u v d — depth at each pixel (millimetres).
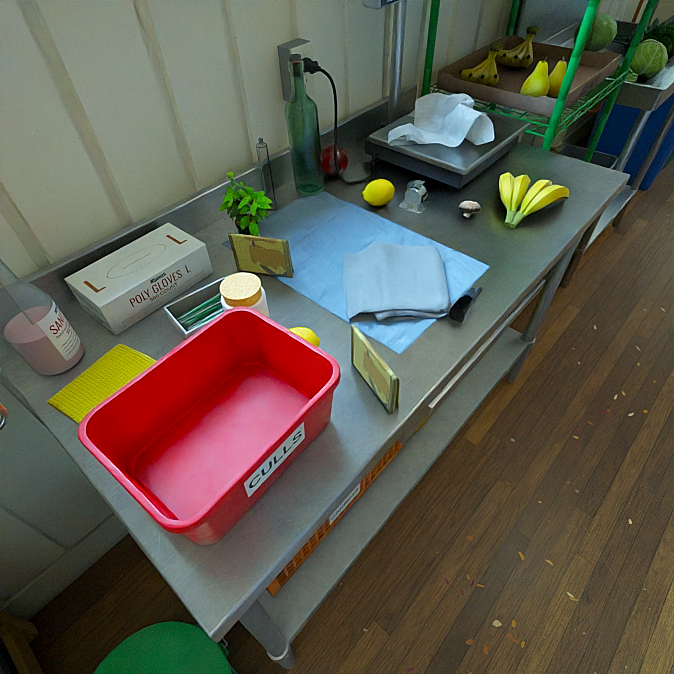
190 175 1036
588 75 1490
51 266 860
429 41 1359
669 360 1888
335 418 707
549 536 1434
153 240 916
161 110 901
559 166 1211
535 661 1224
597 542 1419
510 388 1817
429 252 949
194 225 1045
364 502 1262
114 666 939
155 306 880
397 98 1257
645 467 1579
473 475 1576
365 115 1309
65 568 1335
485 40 1672
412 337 815
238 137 1067
